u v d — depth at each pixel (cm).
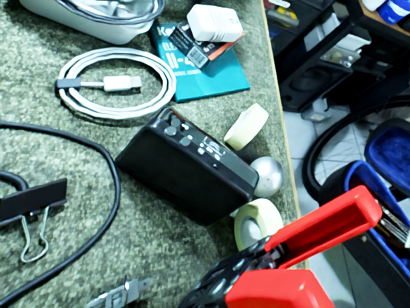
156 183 32.3
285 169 45.3
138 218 31.6
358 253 84.4
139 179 32.6
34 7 35.0
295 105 165.7
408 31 125.7
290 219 41.6
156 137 28.6
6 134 29.4
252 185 31.2
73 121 32.6
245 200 30.4
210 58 42.8
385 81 187.4
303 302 16.4
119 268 29.0
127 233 30.5
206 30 41.4
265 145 45.3
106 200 30.8
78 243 28.3
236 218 35.9
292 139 159.9
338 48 133.2
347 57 139.6
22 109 30.9
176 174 30.7
